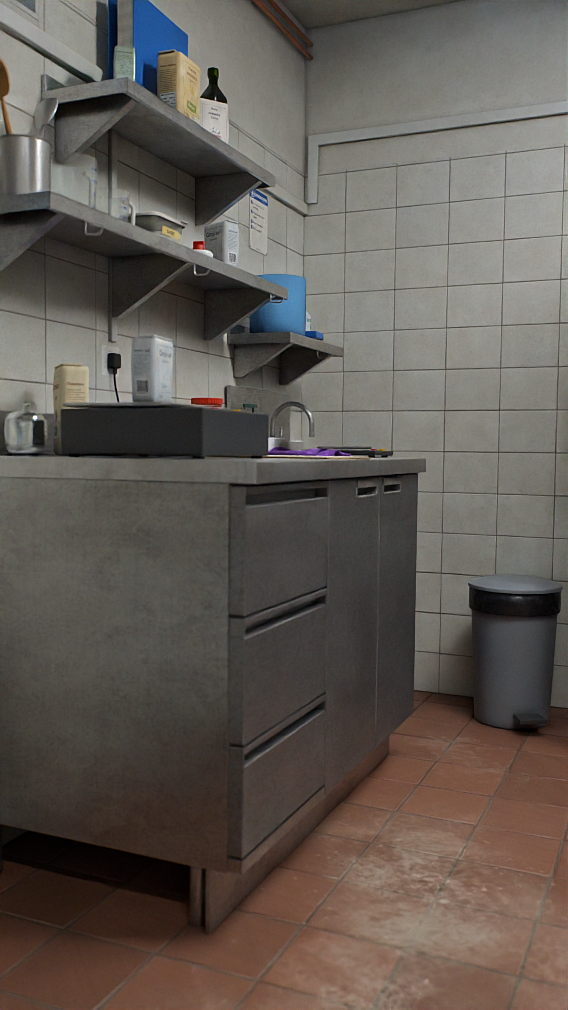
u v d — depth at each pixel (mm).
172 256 2224
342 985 1574
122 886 1922
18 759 1885
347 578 2163
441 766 2672
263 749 1781
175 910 1824
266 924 1776
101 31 2346
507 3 3249
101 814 1808
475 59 3304
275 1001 1526
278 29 3322
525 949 1695
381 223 3475
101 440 1817
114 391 2457
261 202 3234
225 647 1678
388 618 2478
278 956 1666
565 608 3275
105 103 2127
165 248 2175
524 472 3309
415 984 1581
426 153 3392
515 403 3309
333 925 1773
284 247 3438
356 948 1692
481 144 3311
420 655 3500
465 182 3341
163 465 1711
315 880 1957
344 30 3494
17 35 2048
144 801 1766
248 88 3118
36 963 1632
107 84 2066
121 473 1749
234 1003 1520
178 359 2754
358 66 3479
